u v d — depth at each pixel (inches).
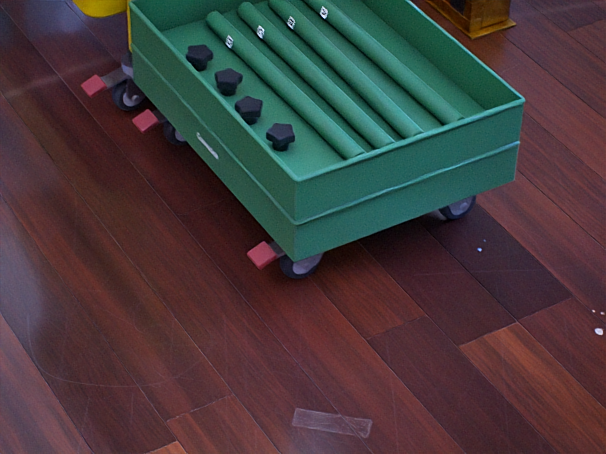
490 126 73.51
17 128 83.78
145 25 78.22
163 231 77.80
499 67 89.14
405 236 77.96
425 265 76.39
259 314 73.53
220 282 75.11
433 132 71.62
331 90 76.18
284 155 73.59
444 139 72.36
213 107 74.13
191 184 80.60
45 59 88.66
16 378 70.06
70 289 74.49
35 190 79.93
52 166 81.43
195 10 81.47
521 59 89.79
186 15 81.34
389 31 81.62
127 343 71.88
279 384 70.18
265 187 71.87
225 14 82.44
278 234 72.24
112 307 73.64
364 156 70.16
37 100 85.70
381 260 76.58
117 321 72.94
